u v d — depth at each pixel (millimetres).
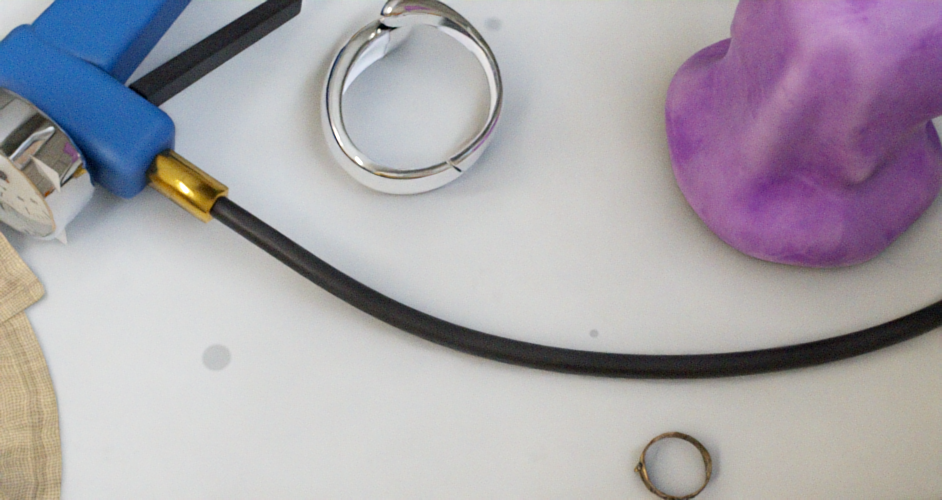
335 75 478
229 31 483
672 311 470
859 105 407
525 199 486
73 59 460
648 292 473
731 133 449
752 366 455
